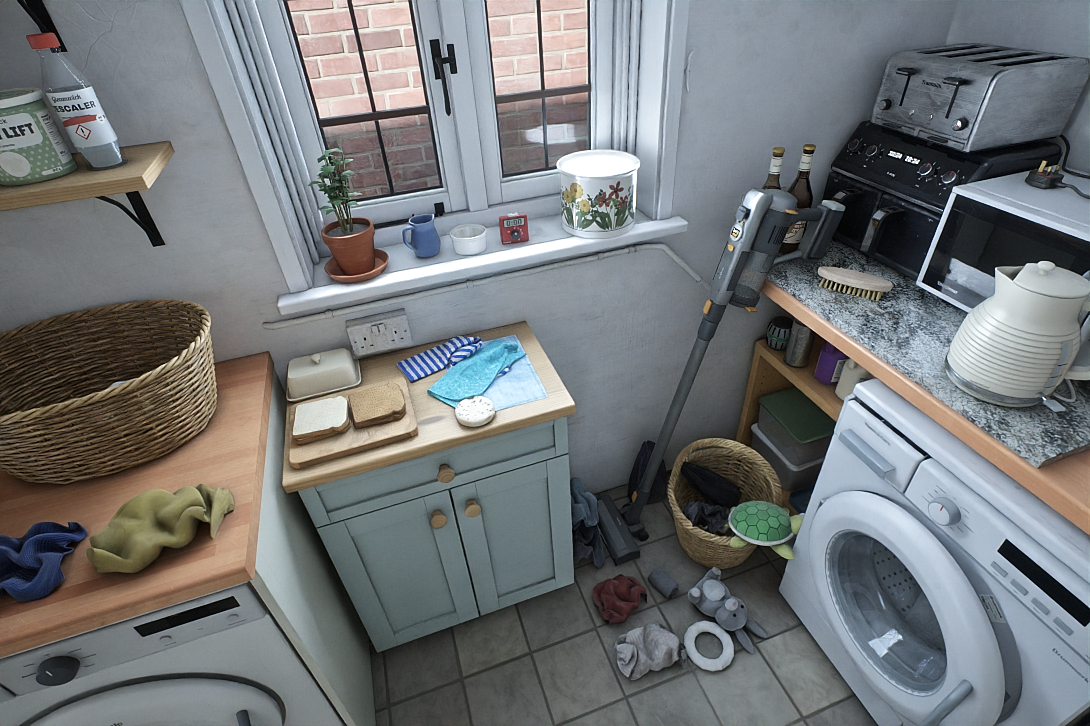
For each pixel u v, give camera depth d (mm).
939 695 1080
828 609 1386
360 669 1466
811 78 1404
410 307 1389
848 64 1417
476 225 1401
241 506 951
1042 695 961
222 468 1025
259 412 1147
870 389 1199
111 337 1193
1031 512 932
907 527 1096
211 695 1005
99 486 1005
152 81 977
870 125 1455
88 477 1016
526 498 1411
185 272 1170
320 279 1307
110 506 966
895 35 1415
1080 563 862
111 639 888
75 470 991
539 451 1320
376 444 1155
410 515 1294
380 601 1448
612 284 1557
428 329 1441
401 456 1150
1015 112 1175
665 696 1507
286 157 1235
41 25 873
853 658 1323
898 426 1133
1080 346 1034
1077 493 885
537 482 1391
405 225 1422
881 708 1380
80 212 1049
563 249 1380
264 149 1092
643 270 1566
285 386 1396
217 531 912
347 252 1250
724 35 1269
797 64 1370
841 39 1372
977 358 1003
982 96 1147
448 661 1611
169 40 954
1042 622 918
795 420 1859
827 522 1321
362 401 1216
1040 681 958
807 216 1398
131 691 950
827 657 1566
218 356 1295
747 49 1306
